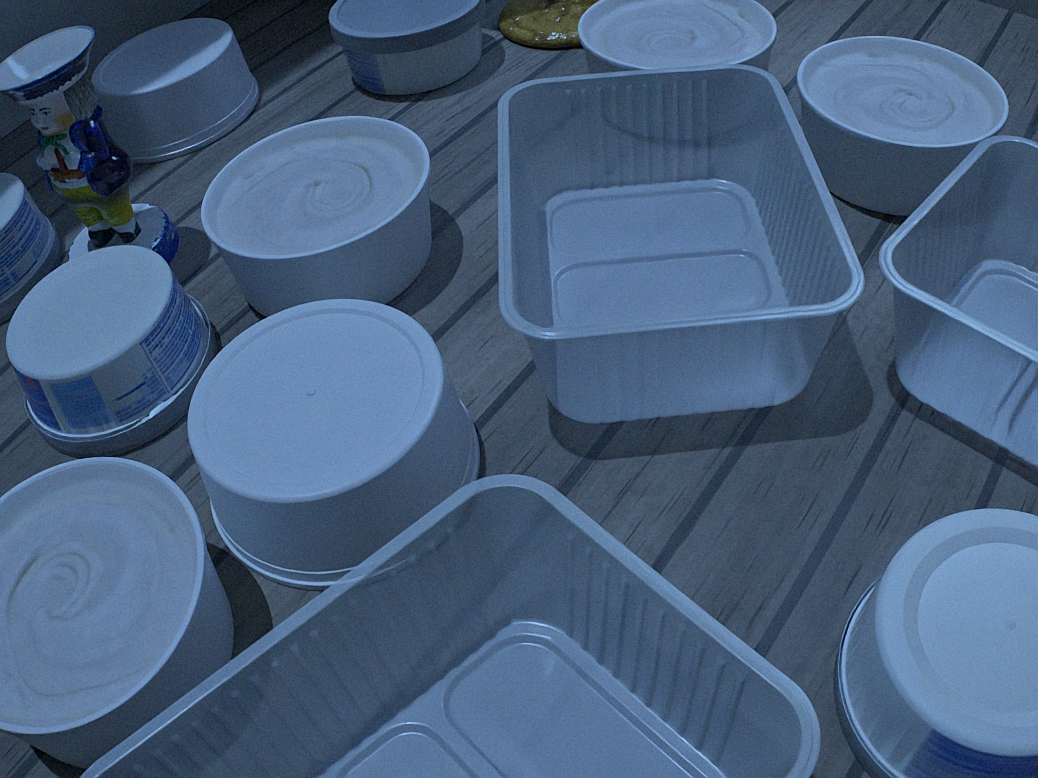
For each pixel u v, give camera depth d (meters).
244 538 0.351
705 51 0.537
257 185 0.476
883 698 0.275
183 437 0.415
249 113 0.607
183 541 0.326
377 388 0.361
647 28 0.560
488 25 0.665
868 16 0.648
